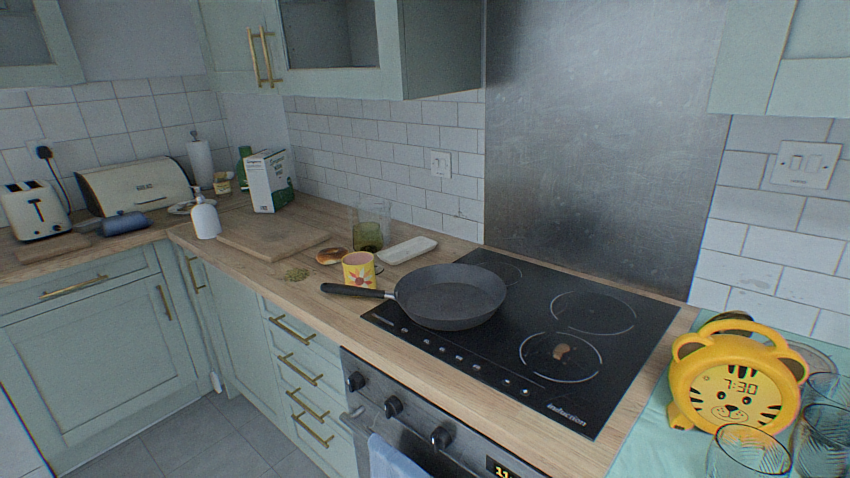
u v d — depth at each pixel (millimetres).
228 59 1539
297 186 2144
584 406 776
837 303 873
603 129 1059
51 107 1868
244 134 2333
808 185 834
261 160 1754
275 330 1415
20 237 1652
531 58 1121
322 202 1946
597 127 1067
